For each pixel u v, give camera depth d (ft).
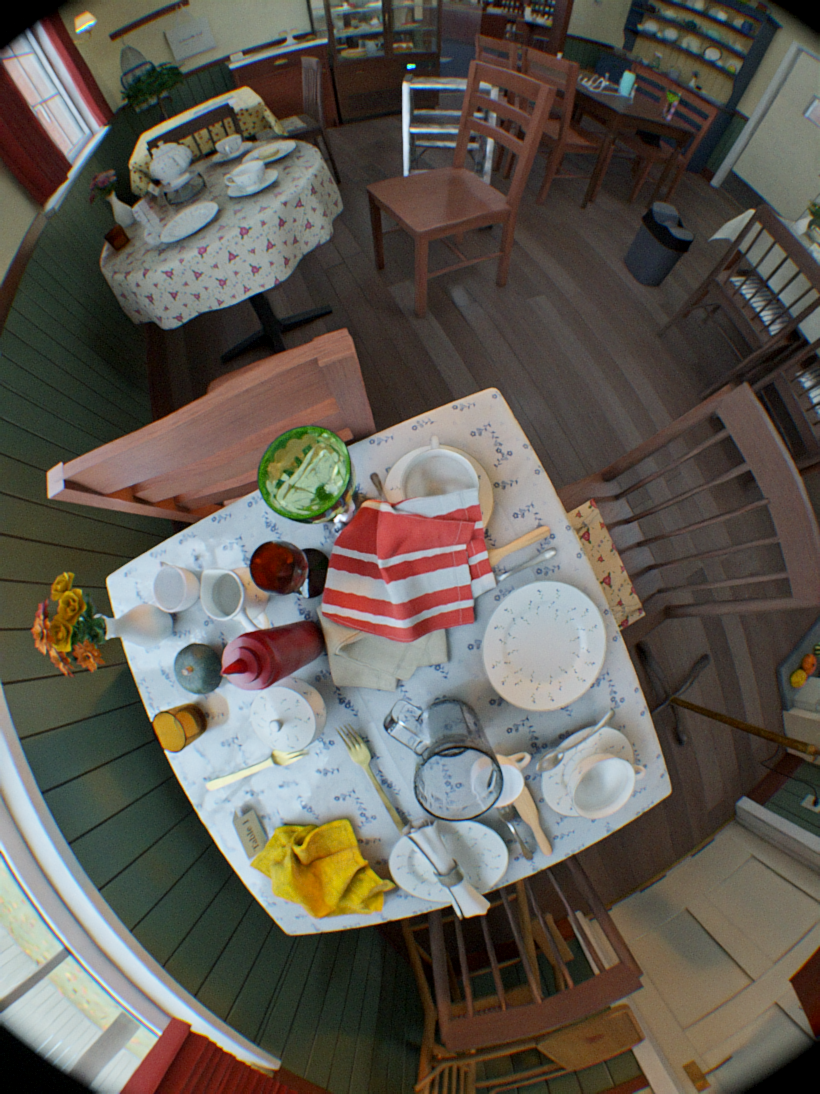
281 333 4.454
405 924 2.763
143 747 1.900
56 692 1.399
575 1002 0.821
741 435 1.386
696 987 1.129
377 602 1.409
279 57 3.079
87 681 1.698
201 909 1.364
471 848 1.283
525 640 1.436
